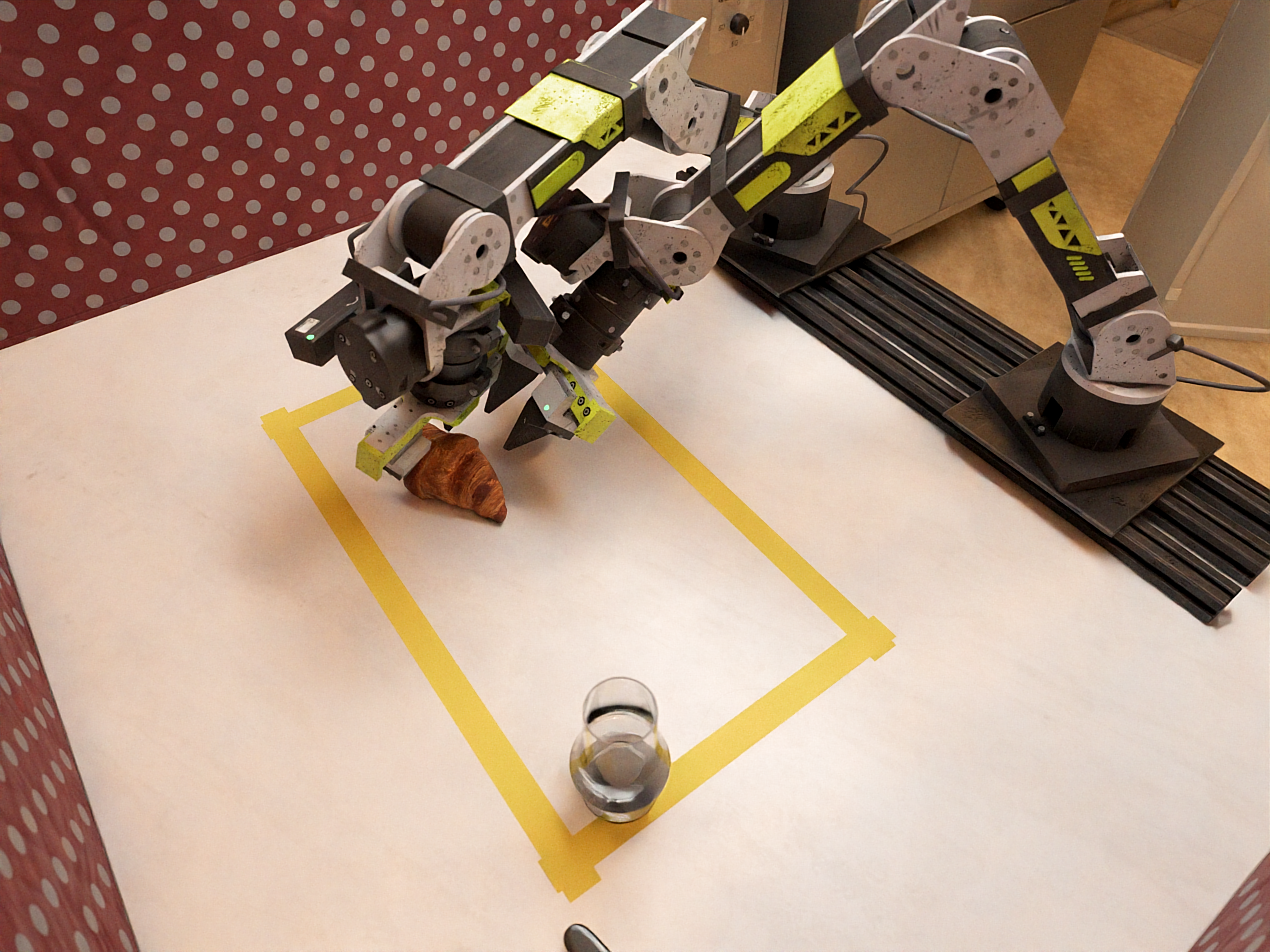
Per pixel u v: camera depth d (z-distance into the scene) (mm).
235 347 958
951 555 783
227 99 934
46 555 768
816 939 572
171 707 674
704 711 679
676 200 704
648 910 582
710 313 1011
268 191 1022
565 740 661
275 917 576
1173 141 2162
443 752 653
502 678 695
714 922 578
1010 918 583
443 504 814
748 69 1679
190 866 596
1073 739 668
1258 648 724
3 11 777
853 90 586
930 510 818
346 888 589
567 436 769
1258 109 1832
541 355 756
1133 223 2328
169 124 915
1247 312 2164
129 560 766
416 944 566
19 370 927
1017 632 731
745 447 869
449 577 759
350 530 791
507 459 853
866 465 855
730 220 667
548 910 581
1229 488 803
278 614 731
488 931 572
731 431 883
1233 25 1951
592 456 857
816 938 573
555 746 658
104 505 806
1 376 921
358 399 905
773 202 993
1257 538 763
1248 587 765
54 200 893
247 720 668
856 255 1030
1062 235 659
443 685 690
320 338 672
